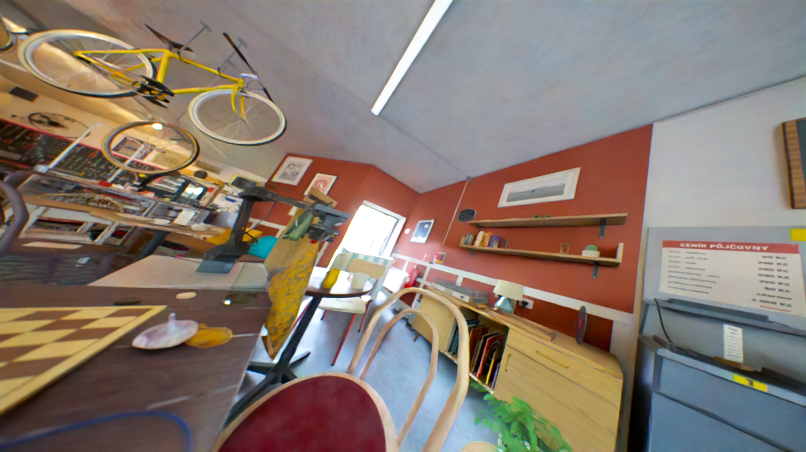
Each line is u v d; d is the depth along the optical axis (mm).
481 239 1628
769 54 767
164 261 642
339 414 365
